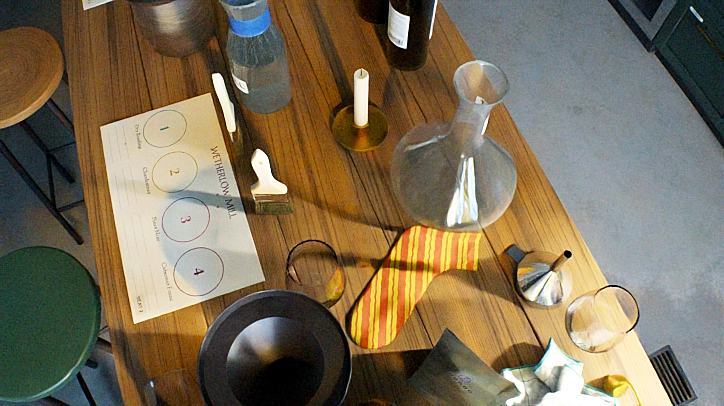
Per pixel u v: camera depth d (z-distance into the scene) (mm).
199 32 962
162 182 878
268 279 813
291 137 921
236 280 809
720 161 2080
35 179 1996
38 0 2416
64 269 1078
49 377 982
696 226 1953
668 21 2082
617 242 1921
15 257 1086
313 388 608
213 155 901
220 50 1067
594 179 2032
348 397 742
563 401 704
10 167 2017
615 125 2142
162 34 927
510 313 796
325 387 603
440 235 838
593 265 830
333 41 1015
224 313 629
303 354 642
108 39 1015
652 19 2164
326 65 989
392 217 860
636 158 2077
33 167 2018
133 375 747
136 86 965
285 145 914
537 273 781
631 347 774
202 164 894
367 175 892
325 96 959
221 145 910
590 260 834
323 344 624
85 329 1025
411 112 947
